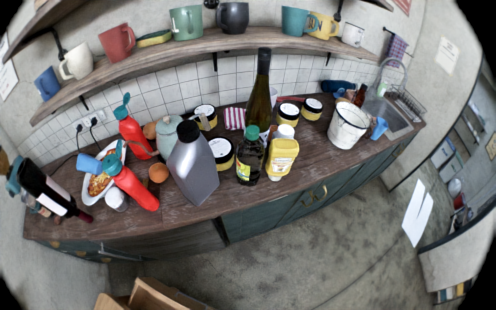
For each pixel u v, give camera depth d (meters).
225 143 0.484
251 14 0.427
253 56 0.560
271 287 0.947
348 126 0.480
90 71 0.277
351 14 0.448
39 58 0.180
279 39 0.337
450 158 1.242
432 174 1.470
